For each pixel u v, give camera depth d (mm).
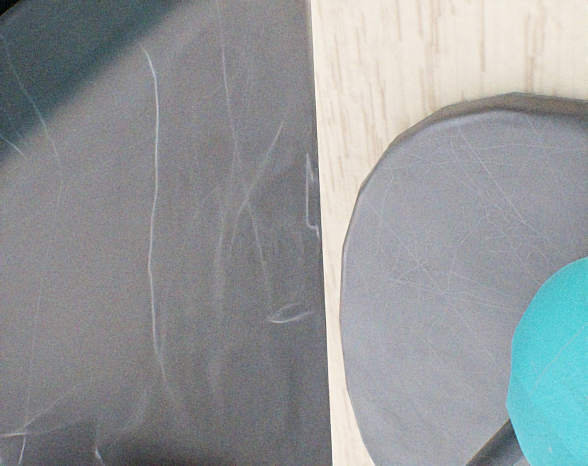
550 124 292
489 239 330
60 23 146
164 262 164
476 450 396
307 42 174
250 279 187
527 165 304
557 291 84
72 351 154
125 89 143
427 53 321
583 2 280
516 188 311
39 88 138
